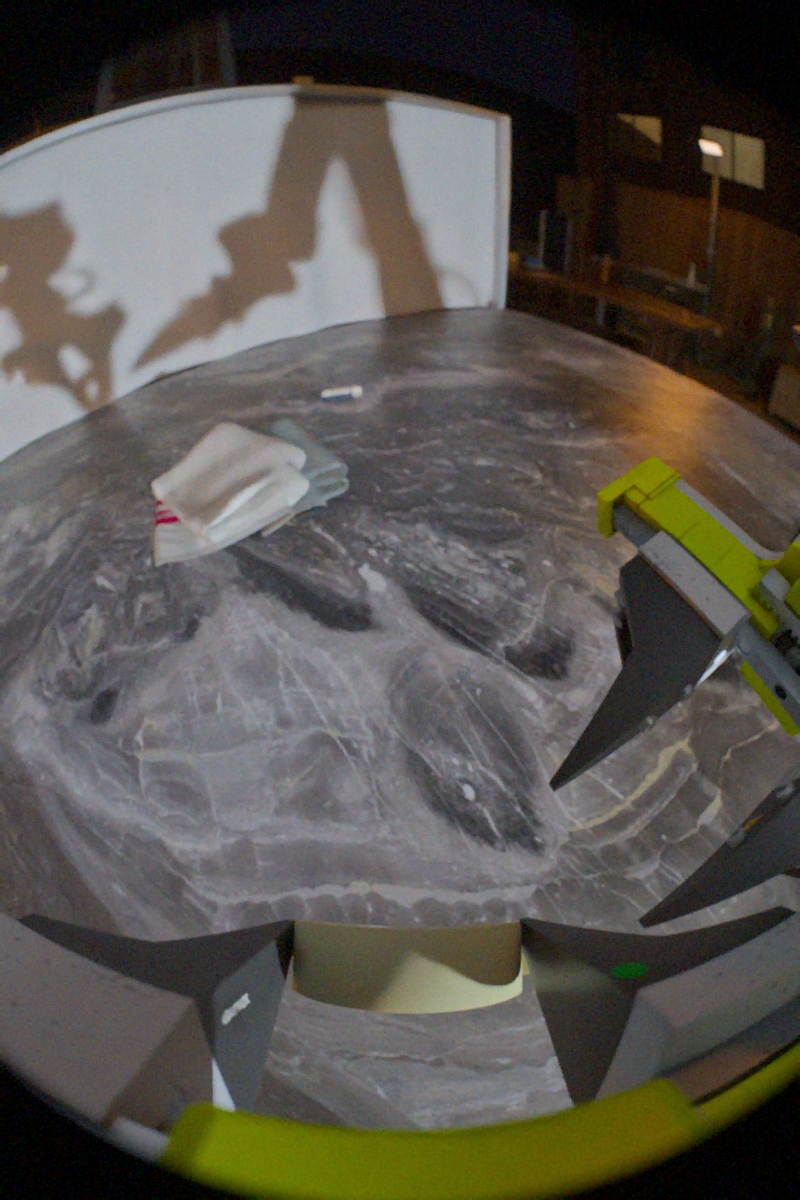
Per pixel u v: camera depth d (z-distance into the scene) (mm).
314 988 64
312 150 499
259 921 158
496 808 198
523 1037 116
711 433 496
